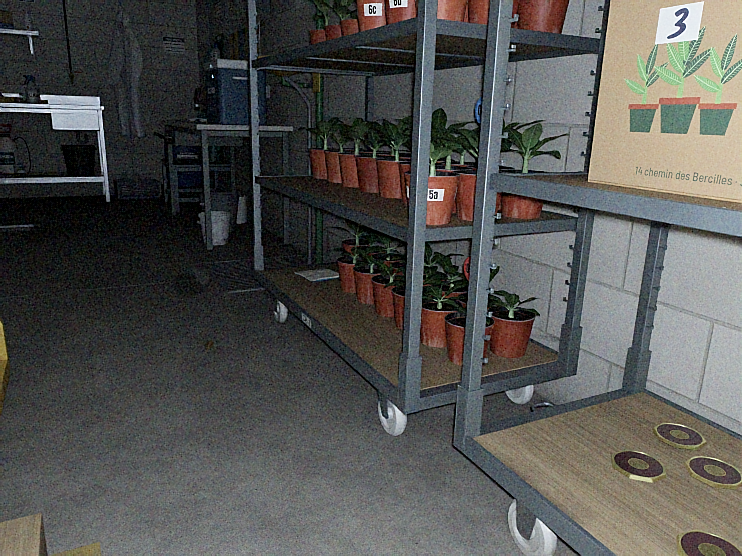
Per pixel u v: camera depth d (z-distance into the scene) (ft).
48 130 18.333
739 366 4.199
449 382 4.916
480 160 3.614
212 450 4.929
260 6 12.495
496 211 4.924
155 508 4.187
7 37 17.264
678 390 4.659
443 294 6.175
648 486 3.577
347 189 6.781
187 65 19.691
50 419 5.343
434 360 5.357
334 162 7.313
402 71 7.517
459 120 6.915
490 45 3.425
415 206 4.176
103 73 18.625
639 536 3.138
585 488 3.538
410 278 4.340
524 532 3.757
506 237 6.360
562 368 5.320
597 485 3.571
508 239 6.333
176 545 3.835
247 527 4.022
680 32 2.775
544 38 4.452
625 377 4.882
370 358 5.358
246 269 10.607
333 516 4.160
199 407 5.643
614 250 5.086
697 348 4.477
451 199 4.655
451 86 6.992
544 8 4.616
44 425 5.238
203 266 10.841
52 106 16.502
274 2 12.345
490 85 3.460
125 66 18.590
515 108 6.031
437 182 4.530
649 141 2.983
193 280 9.915
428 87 3.976
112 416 5.428
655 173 2.970
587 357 5.485
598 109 3.249
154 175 20.095
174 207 15.906
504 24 3.365
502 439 4.057
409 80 7.828
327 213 10.865
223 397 5.856
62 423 5.281
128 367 6.475
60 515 4.085
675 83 2.825
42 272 10.121
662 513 3.331
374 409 5.707
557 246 5.691
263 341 7.337
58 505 4.187
